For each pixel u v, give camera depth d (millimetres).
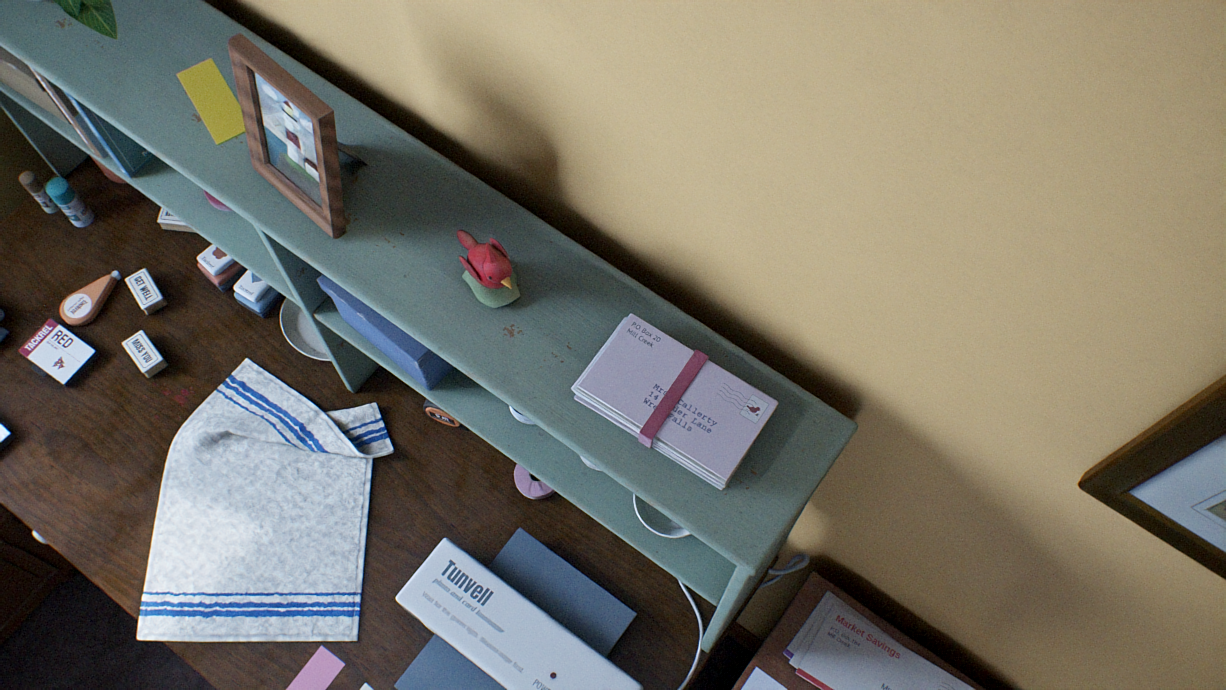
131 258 1754
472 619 1455
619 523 1296
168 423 1641
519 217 1159
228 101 1219
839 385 1100
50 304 1722
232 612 1522
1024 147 687
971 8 629
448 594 1469
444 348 1098
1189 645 1065
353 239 1149
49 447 1626
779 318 1069
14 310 1718
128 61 1244
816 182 855
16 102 1650
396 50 1138
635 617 1523
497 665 1431
